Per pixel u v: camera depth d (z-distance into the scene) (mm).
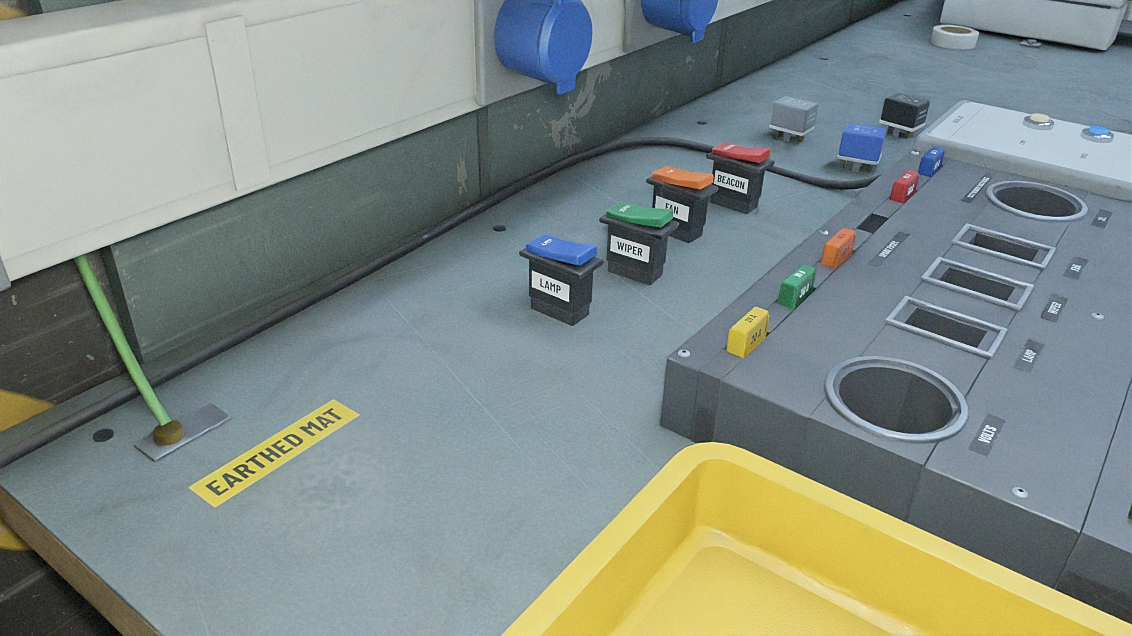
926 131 713
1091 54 1155
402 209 644
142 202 424
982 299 506
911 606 353
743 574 380
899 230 581
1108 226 595
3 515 447
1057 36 1174
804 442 416
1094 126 705
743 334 444
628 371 514
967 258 549
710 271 621
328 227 592
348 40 491
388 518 409
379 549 392
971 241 575
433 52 547
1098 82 1046
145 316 502
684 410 456
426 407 481
